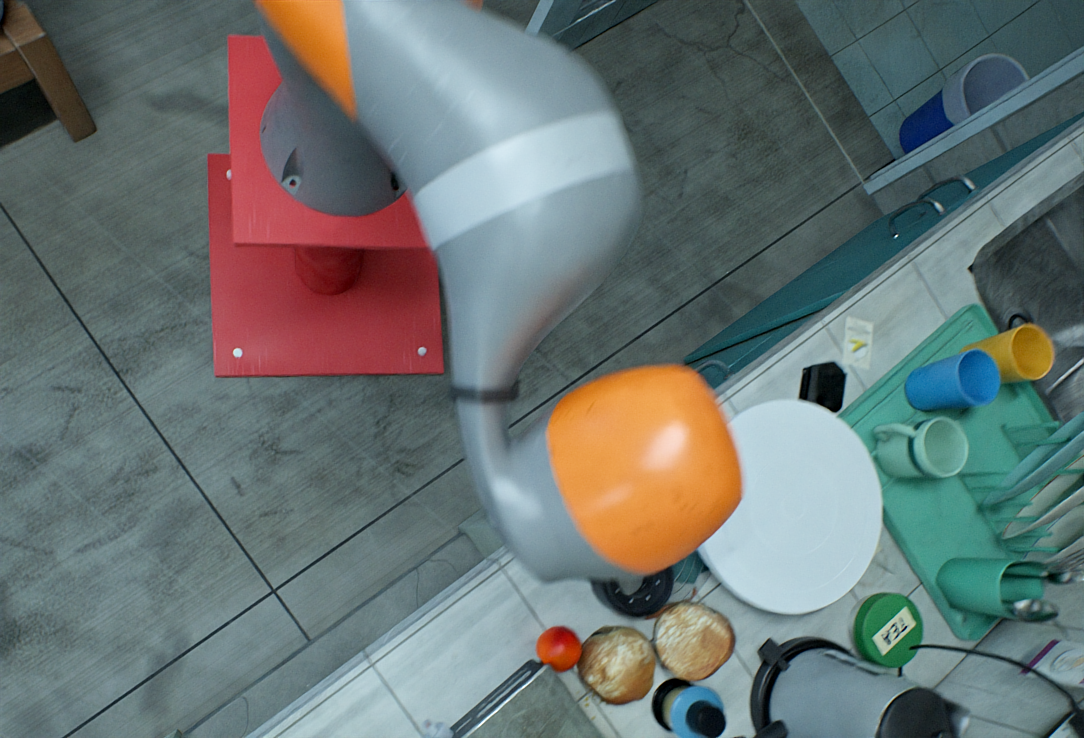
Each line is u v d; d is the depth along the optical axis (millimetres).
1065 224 1441
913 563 1124
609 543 463
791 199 2073
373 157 1064
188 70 1720
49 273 1623
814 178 2096
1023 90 1657
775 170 2068
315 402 1738
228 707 1596
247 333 1701
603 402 460
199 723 1603
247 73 1153
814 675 991
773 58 2094
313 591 1710
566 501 467
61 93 1480
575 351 1895
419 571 1708
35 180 1628
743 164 2045
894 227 1534
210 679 1647
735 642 976
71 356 1624
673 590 1045
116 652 1607
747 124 2057
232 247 1706
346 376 1759
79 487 1611
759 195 2050
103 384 1636
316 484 1727
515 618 993
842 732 912
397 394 1784
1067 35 2339
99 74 1673
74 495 1608
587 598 1018
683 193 1996
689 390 449
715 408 453
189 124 1713
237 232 1134
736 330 1746
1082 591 1122
